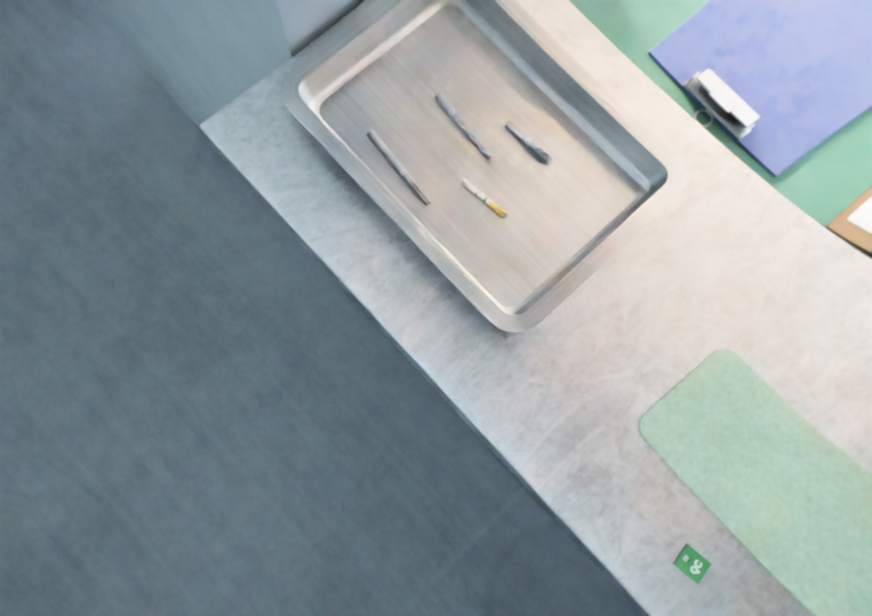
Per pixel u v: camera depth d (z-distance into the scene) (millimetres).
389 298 523
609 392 515
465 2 582
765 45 696
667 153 528
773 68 691
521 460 498
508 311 521
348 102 558
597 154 560
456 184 546
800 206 661
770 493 501
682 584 484
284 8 522
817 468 508
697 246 548
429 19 582
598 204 549
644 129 532
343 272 527
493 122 562
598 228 543
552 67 551
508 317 489
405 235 537
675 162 527
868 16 702
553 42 547
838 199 664
